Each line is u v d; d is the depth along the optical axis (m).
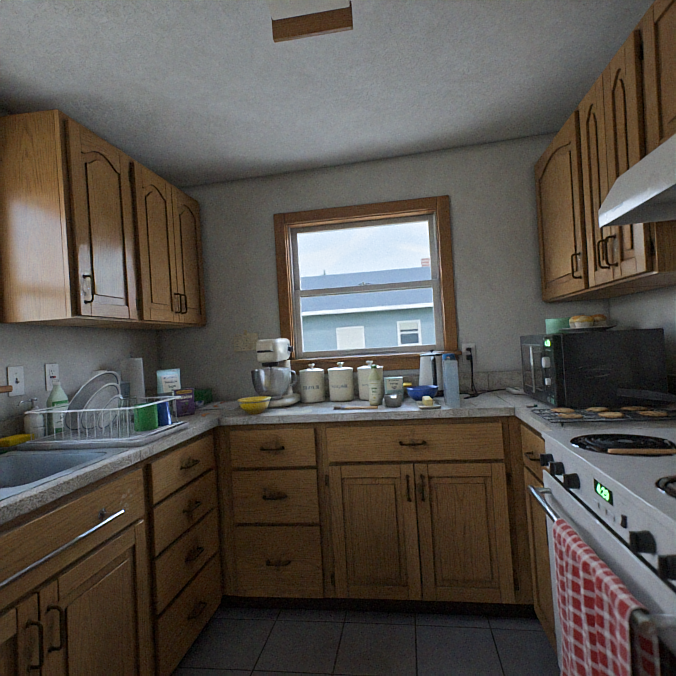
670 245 1.359
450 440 1.936
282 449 2.046
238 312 2.732
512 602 1.897
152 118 1.971
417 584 1.956
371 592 1.987
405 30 1.549
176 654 1.658
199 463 1.907
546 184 2.272
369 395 2.169
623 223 1.363
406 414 1.955
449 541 1.939
